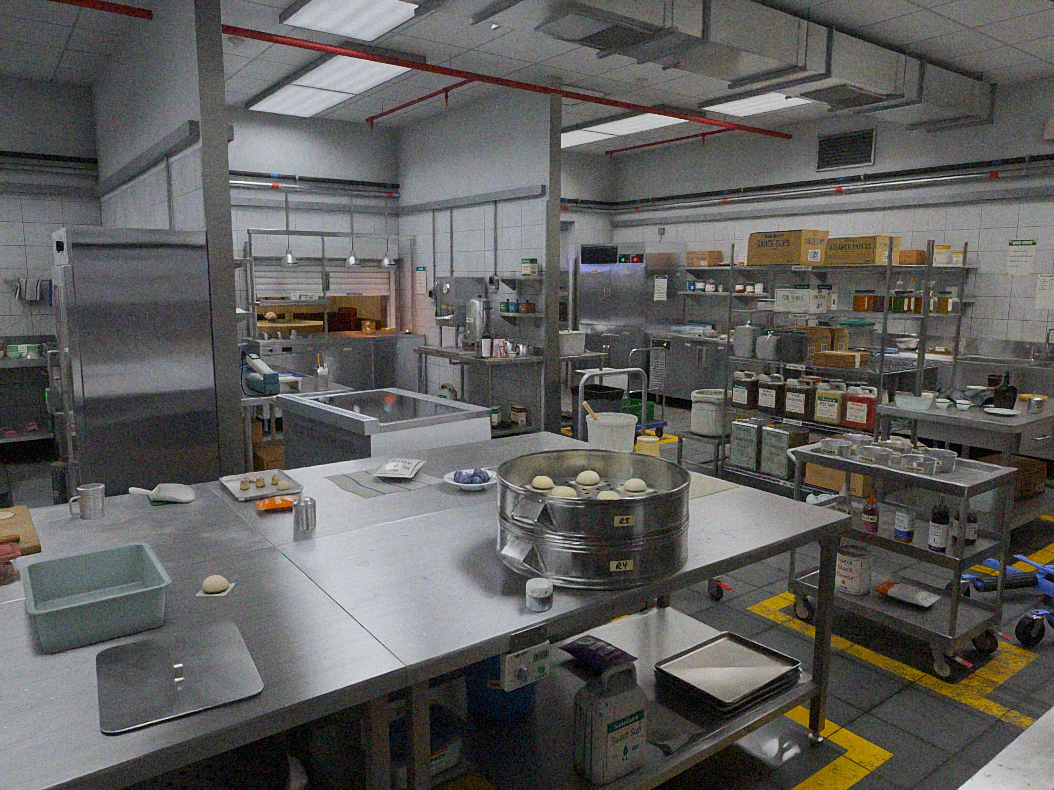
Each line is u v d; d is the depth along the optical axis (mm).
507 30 5011
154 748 1200
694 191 9236
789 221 8202
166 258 3686
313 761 2085
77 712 1297
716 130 7851
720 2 4139
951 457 3057
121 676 1398
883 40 5183
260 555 2027
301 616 1666
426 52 5514
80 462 3575
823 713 2493
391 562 1982
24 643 1539
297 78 6056
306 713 1344
